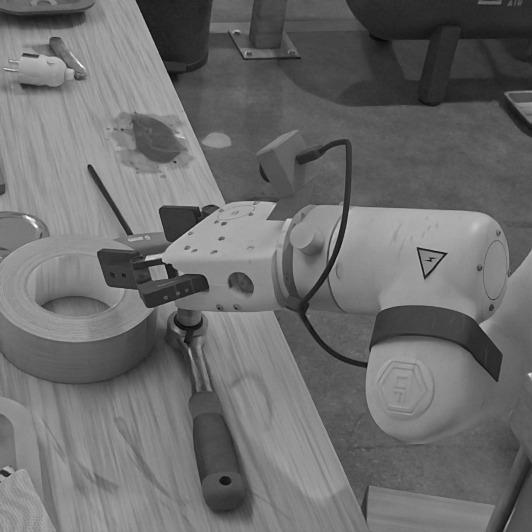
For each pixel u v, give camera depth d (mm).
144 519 737
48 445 778
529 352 739
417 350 667
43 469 760
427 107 3085
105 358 821
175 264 775
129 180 1051
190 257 767
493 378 693
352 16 3503
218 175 2679
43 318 816
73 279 896
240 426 816
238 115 2917
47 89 1167
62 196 1017
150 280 782
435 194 2735
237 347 884
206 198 1043
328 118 2964
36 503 689
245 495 765
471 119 3064
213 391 842
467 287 666
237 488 742
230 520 746
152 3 2916
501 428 2111
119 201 1022
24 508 687
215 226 798
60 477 756
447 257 668
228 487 740
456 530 991
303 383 861
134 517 737
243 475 779
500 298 700
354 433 2054
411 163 2836
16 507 690
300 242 713
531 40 3201
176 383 844
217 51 3192
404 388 664
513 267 2533
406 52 3346
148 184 1049
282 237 741
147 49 1265
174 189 1048
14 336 815
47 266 873
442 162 2860
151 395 830
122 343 822
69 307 897
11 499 696
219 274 757
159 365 857
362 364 751
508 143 2985
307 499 769
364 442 2038
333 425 2063
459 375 660
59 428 792
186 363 847
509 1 2932
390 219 706
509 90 3237
